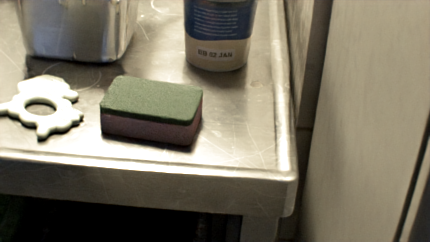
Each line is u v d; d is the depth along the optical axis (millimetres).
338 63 739
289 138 713
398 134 465
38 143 691
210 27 788
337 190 687
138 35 890
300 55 934
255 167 678
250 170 667
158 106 699
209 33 793
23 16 792
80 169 663
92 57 813
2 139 693
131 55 846
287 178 659
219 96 780
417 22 432
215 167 668
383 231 483
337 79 739
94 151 685
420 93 417
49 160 663
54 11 780
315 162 860
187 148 697
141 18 931
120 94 713
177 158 683
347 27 696
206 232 1166
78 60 821
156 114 687
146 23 919
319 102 865
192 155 688
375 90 548
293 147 701
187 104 704
